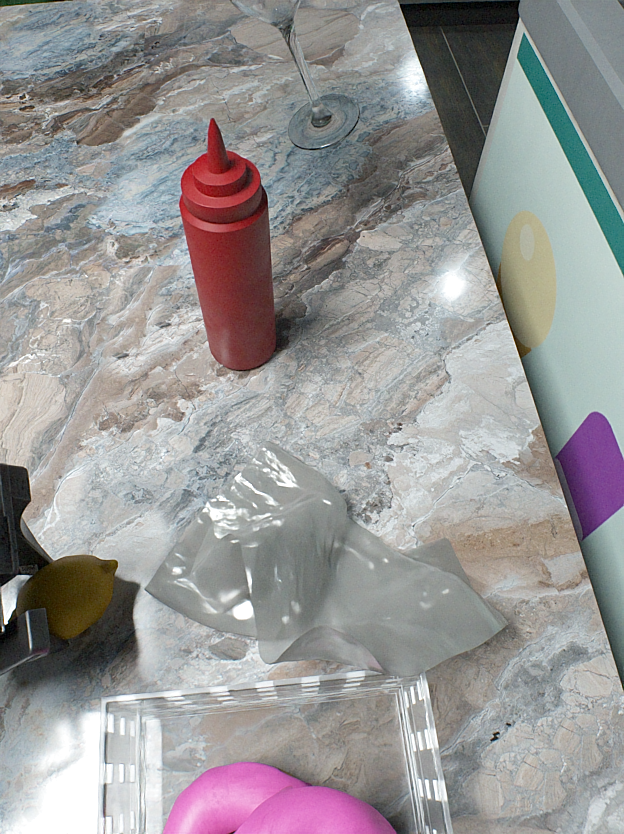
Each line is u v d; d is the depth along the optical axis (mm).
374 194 615
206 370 514
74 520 452
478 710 393
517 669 405
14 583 429
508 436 487
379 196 614
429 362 520
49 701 393
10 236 586
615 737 385
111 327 535
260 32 752
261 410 497
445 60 1913
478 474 472
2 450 478
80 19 767
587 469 588
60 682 399
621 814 364
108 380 509
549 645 412
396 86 701
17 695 394
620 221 493
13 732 384
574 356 592
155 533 448
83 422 490
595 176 521
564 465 635
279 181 623
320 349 525
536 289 659
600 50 494
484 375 514
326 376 513
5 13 776
